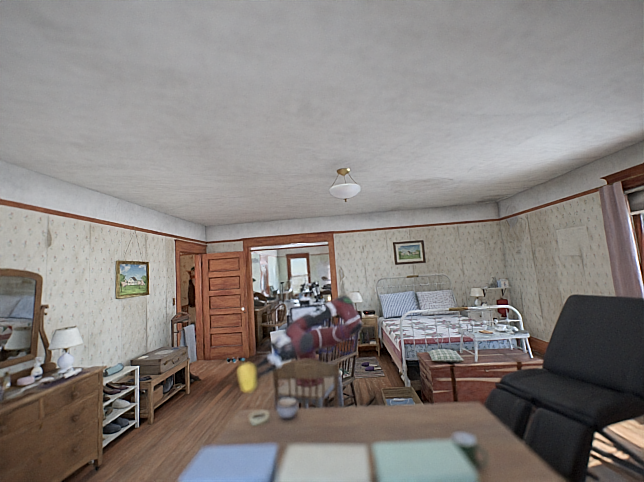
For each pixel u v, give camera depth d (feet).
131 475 7.662
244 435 4.755
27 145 6.955
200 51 4.450
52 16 3.710
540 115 7.244
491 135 8.220
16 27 3.829
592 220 11.488
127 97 5.425
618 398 5.487
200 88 5.314
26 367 7.874
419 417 4.934
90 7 3.626
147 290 12.929
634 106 7.120
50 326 8.606
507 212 17.072
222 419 10.339
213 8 3.755
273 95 5.675
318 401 6.095
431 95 6.048
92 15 3.734
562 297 13.349
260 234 19.034
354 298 17.312
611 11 4.239
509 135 8.305
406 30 4.324
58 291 8.933
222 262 18.453
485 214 18.037
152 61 4.584
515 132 8.132
